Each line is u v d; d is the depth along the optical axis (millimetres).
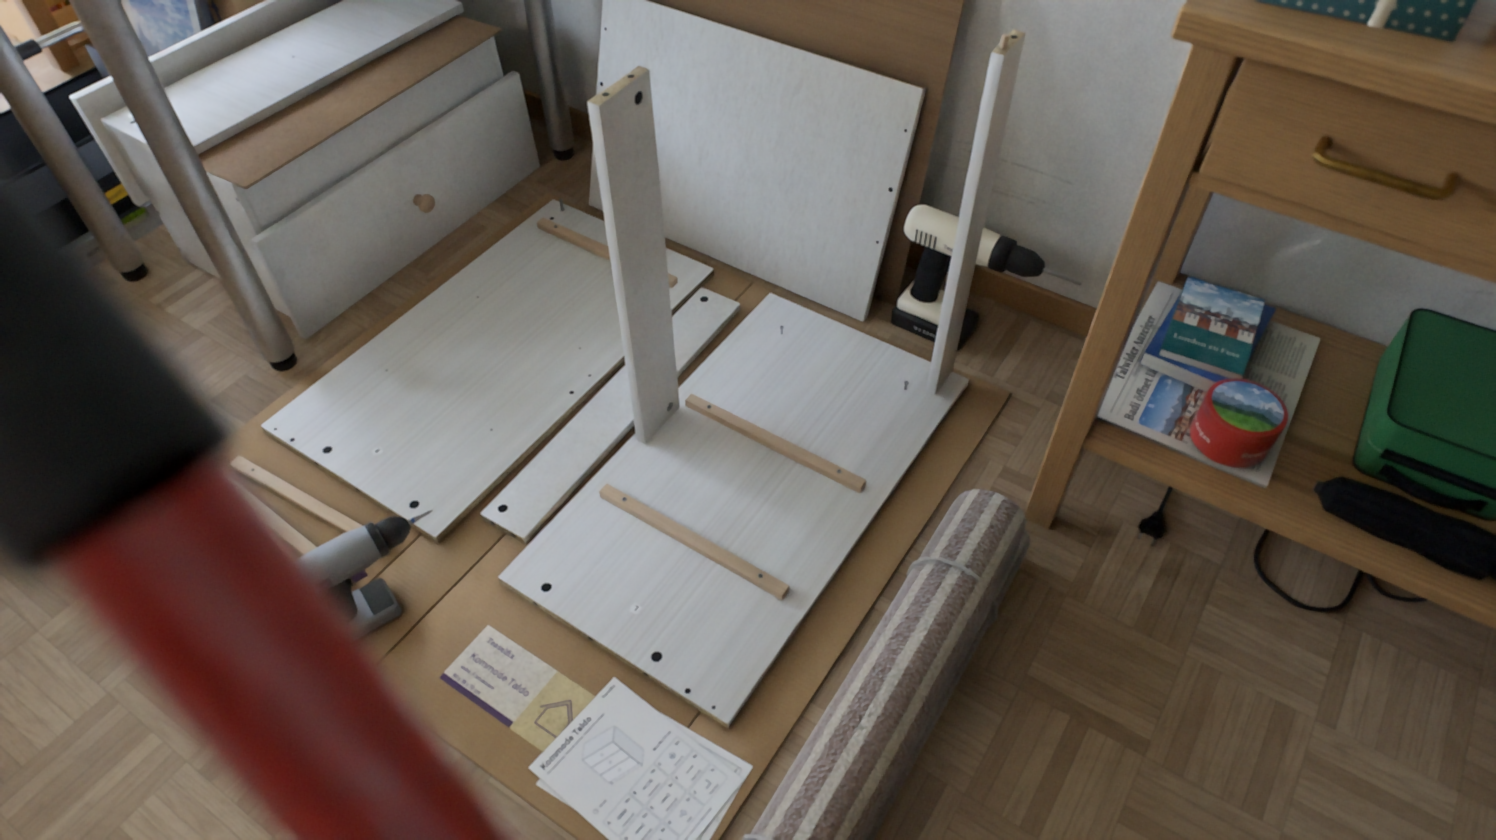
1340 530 1138
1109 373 1139
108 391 117
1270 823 1116
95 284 126
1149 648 1261
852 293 1648
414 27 1729
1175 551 1358
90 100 1561
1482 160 786
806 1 1486
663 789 1141
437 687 1230
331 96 1610
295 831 134
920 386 1538
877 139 1509
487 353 1597
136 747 1189
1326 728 1189
